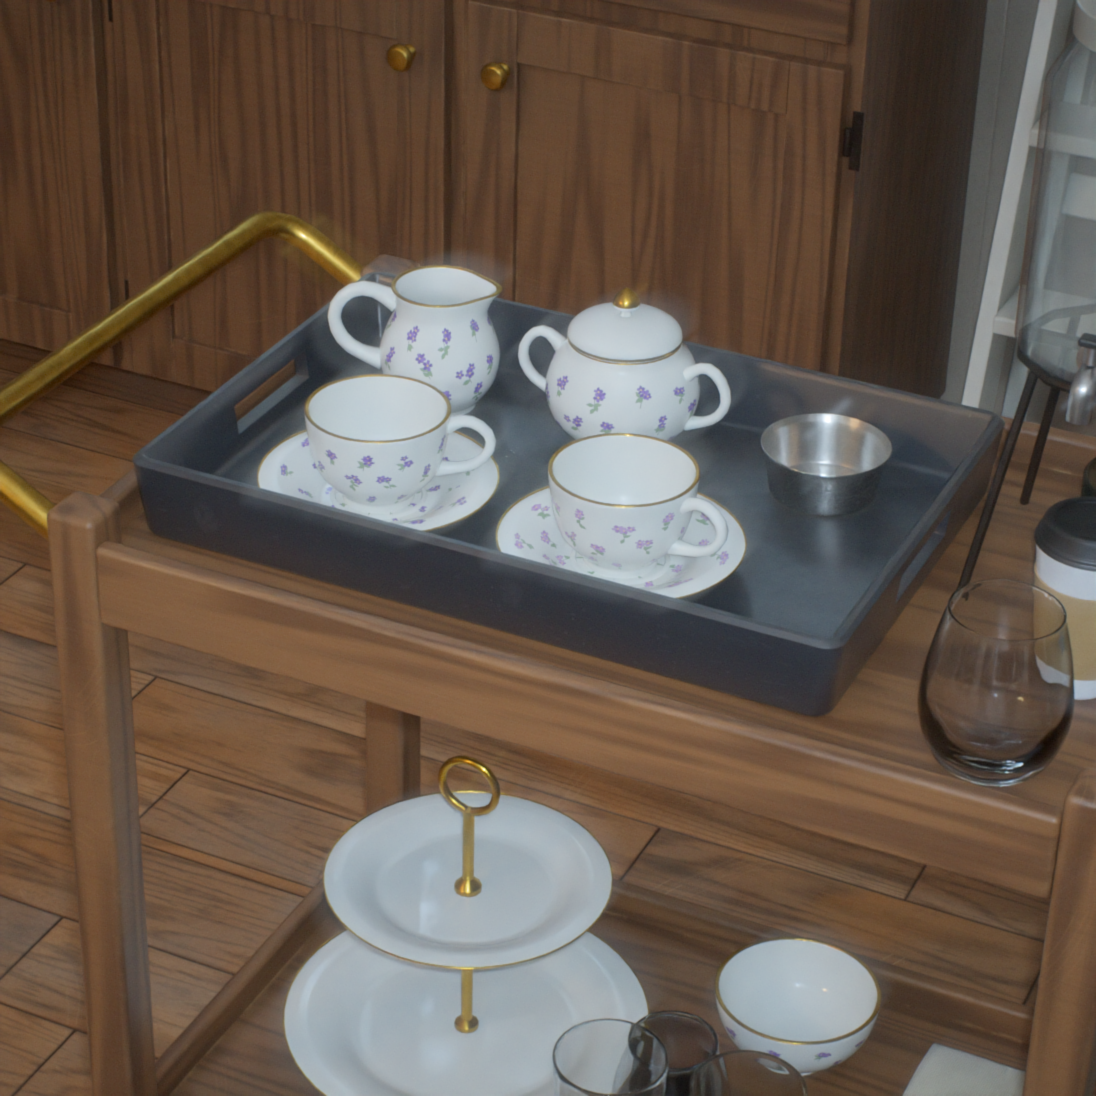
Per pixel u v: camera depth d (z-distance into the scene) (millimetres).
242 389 1777
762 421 1825
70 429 3379
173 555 1692
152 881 2618
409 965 2088
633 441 1680
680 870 2650
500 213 2863
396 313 1812
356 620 1589
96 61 3005
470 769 2786
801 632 1530
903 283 2938
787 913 2597
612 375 1746
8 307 3219
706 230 2775
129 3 2946
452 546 1604
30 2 3013
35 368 1749
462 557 1603
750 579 1668
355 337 1899
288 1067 1996
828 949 2040
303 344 1838
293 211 2987
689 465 1657
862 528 1723
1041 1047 1511
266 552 1673
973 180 3091
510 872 1984
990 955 2551
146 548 1699
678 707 1519
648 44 2699
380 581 1644
